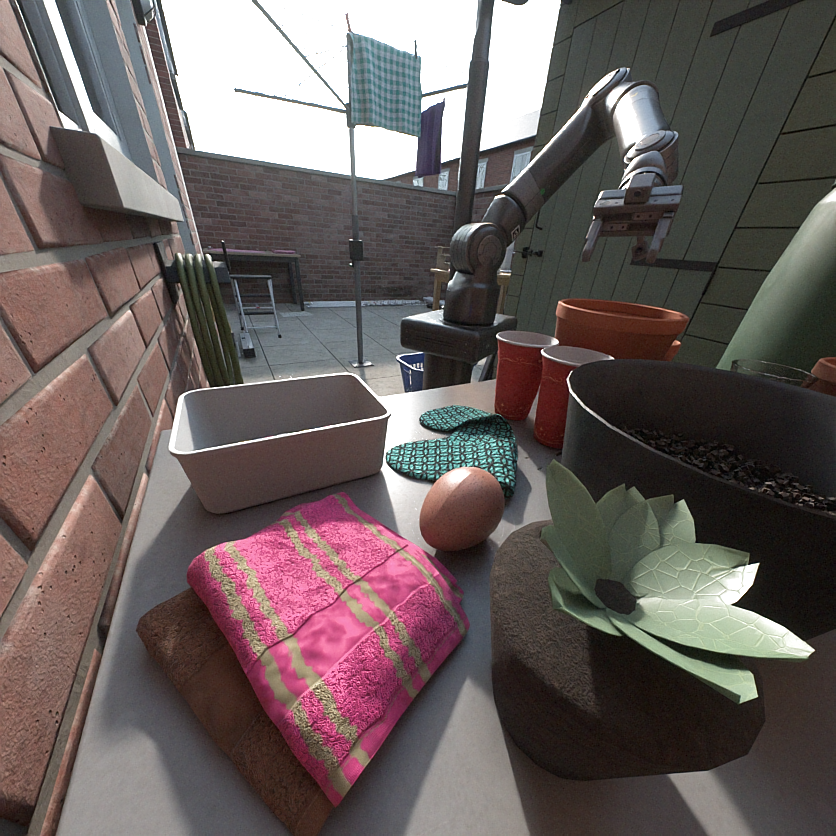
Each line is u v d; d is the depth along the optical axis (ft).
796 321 2.367
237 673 0.531
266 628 0.533
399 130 5.976
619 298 5.082
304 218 16.563
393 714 0.496
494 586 0.443
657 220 1.566
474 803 0.460
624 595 0.423
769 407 0.906
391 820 0.441
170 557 0.770
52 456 0.760
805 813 0.472
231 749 0.467
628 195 1.543
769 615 0.566
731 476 0.870
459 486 0.771
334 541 0.707
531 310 6.641
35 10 1.911
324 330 13.311
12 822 0.489
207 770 0.471
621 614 0.397
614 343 1.307
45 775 0.562
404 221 18.885
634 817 0.458
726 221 3.848
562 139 2.480
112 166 1.304
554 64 5.223
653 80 4.174
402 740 0.513
